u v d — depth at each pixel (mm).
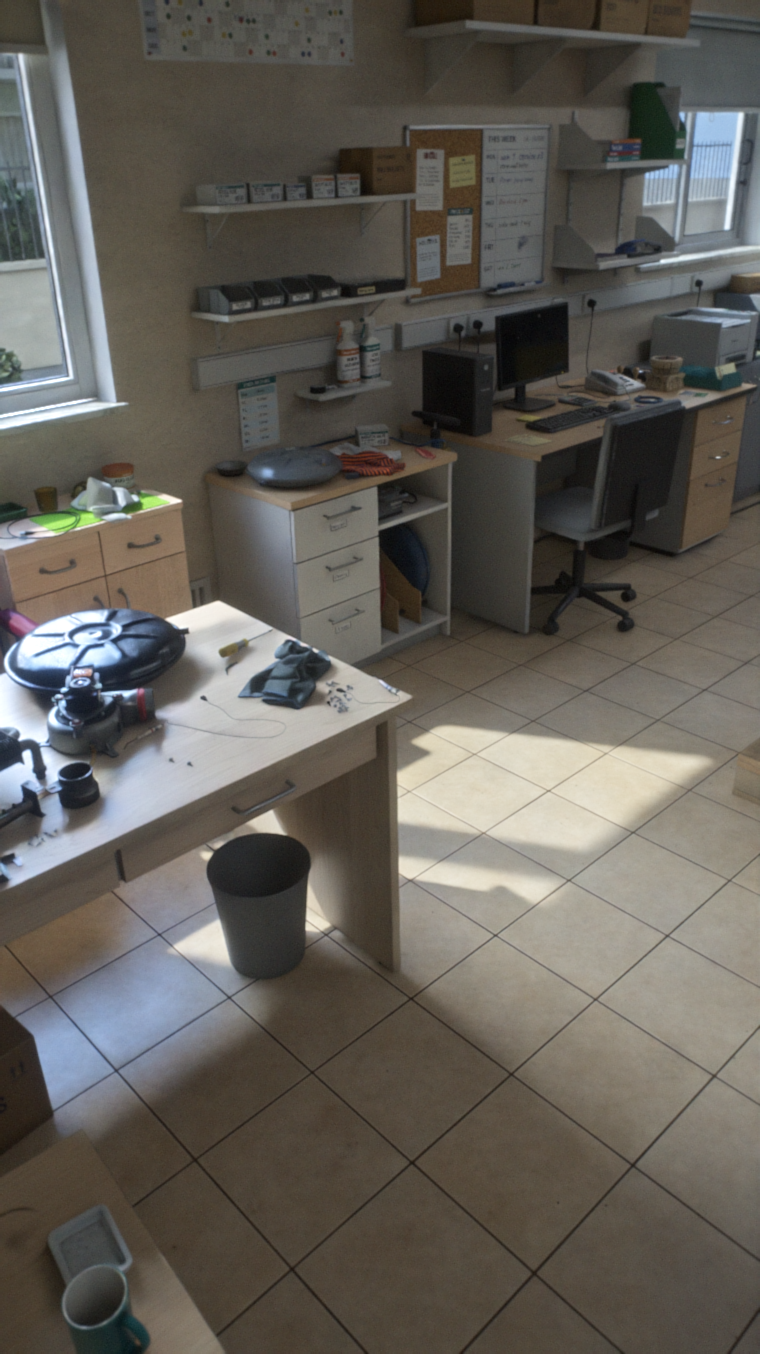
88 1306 1271
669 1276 1733
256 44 3193
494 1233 1811
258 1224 1839
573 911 2570
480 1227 1822
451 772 3164
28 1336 1271
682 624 4093
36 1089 2002
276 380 3663
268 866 2484
